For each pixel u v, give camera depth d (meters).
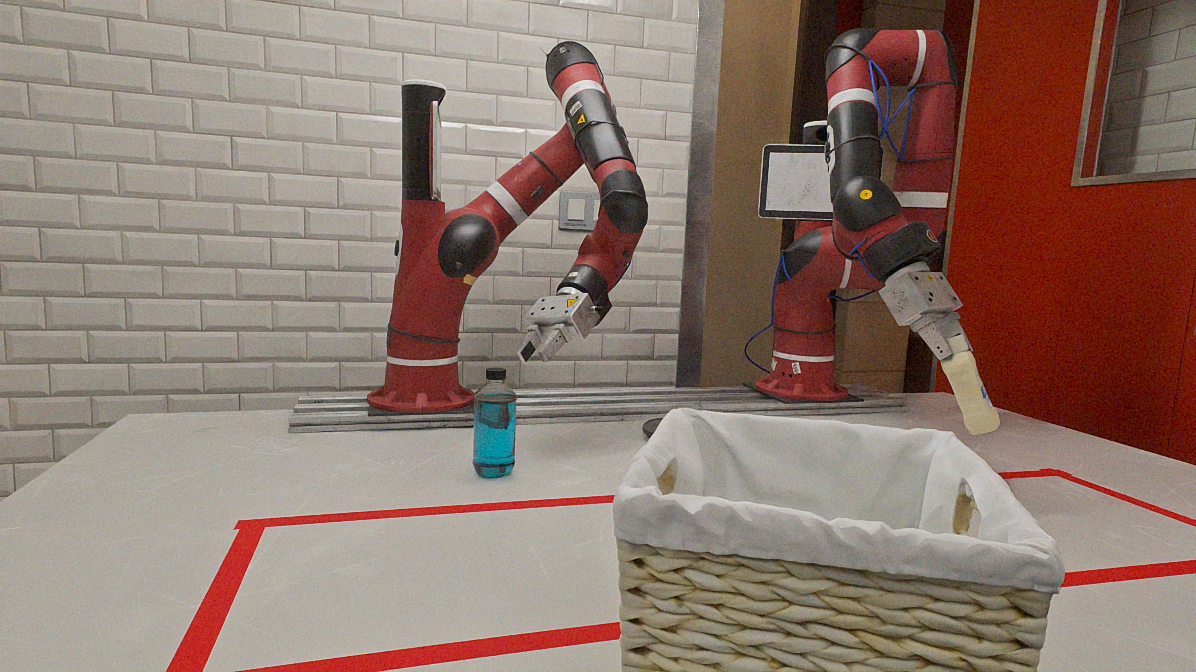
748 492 0.672
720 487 0.672
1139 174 1.669
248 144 1.619
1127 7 1.911
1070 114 1.844
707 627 0.452
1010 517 0.451
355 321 1.733
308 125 1.645
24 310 1.556
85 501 0.930
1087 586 0.809
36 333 1.567
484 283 1.801
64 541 0.815
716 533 0.434
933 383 2.371
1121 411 1.709
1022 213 1.979
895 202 1.136
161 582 0.729
